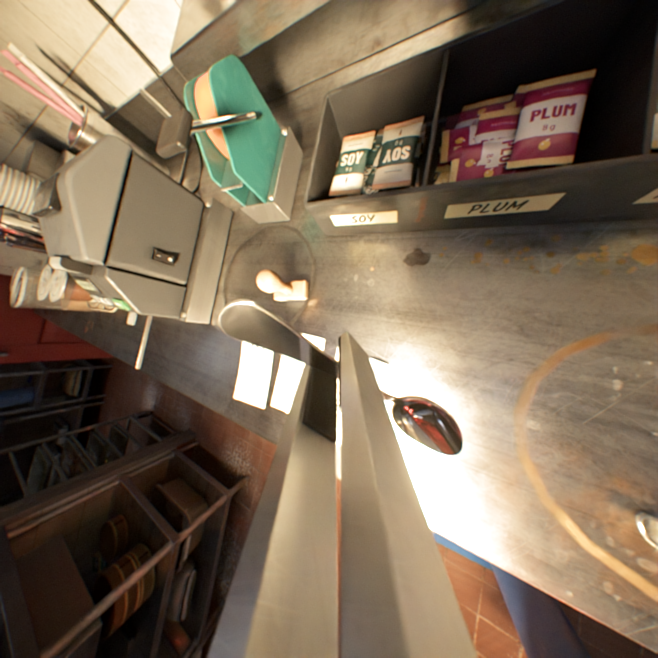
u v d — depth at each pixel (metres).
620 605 0.139
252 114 0.226
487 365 0.187
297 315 0.285
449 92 0.202
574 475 0.156
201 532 1.198
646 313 0.150
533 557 0.160
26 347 0.994
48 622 0.666
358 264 0.257
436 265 0.217
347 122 0.248
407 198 0.177
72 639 0.627
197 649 1.160
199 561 1.209
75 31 0.331
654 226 0.154
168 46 0.329
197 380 0.364
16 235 0.600
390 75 0.197
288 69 0.321
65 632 0.627
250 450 1.392
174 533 0.943
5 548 0.779
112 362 2.467
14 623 0.616
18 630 0.606
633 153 0.121
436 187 0.161
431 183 0.223
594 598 0.145
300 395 0.058
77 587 0.754
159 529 0.955
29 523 0.886
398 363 0.221
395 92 0.209
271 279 0.224
